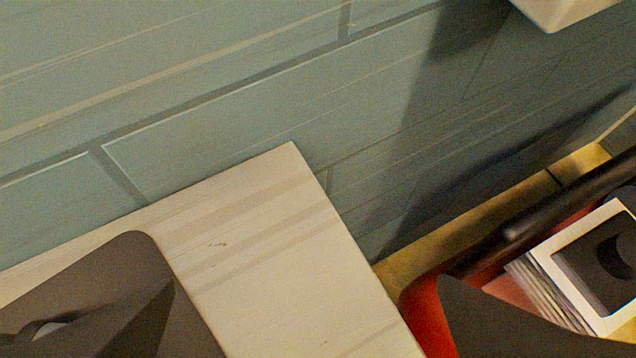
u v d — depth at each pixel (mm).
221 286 334
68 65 222
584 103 914
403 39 360
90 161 290
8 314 319
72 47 215
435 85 466
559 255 575
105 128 272
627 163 598
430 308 824
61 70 223
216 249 348
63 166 281
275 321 321
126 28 222
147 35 231
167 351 307
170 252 347
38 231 324
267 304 327
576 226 615
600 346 82
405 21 341
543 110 789
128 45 231
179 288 329
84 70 230
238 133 351
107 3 206
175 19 232
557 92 737
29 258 347
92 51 223
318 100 371
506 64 520
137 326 101
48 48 209
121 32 222
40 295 326
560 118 916
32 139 250
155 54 244
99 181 312
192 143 331
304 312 325
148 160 321
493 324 93
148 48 239
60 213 320
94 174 303
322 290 333
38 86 224
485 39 438
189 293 331
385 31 338
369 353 311
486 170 967
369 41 338
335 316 323
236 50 274
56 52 213
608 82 867
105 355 84
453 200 1067
